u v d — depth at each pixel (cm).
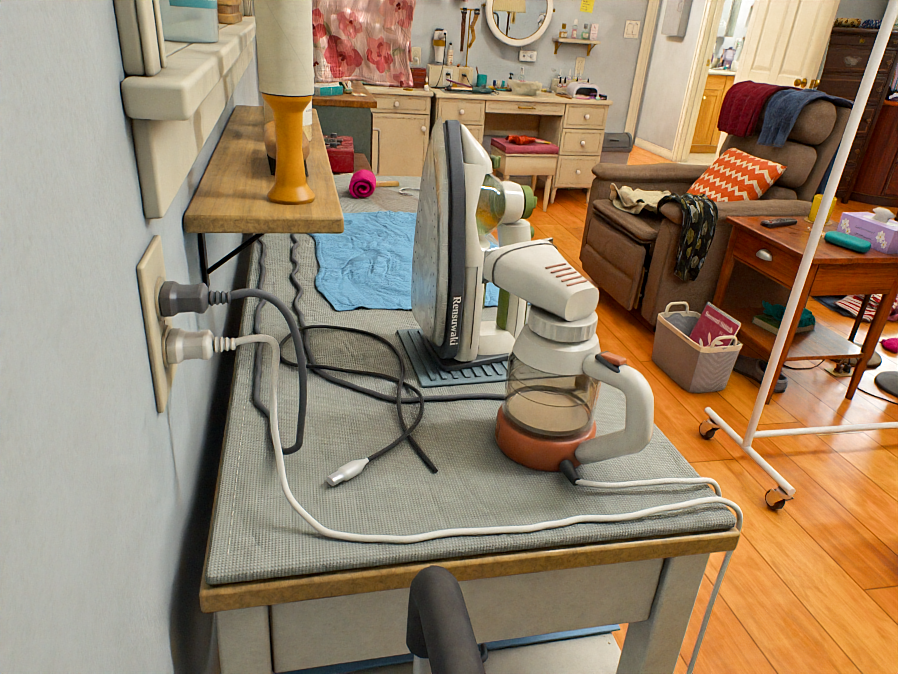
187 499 60.5
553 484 62.4
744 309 285.4
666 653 67.3
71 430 30.9
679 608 64.6
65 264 30.8
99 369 35.4
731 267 272.7
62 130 31.2
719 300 278.9
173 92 42.4
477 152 70.9
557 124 485.4
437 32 471.5
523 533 56.2
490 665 76.5
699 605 163.8
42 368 27.7
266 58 61.6
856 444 233.8
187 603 59.2
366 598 56.2
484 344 81.8
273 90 62.6
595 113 479.1
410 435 67.0
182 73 46.7
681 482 62.0
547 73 509.2
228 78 100.6
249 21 136.3
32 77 28.0
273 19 59.9
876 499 206.8
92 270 34.8
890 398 265.5
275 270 106.3
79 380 32.2
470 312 75.8
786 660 151.7
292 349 82.8
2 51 25.2
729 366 254.6
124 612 39.0
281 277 103.8
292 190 67.5
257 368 76.8
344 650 58.4
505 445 65.2
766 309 276.8
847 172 555.6
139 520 42.9
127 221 42.3
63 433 29.9
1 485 23.8
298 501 57.9
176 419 56.3
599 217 330.2
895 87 547.9
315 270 107.5
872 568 180.0
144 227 46.9
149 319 45.6
